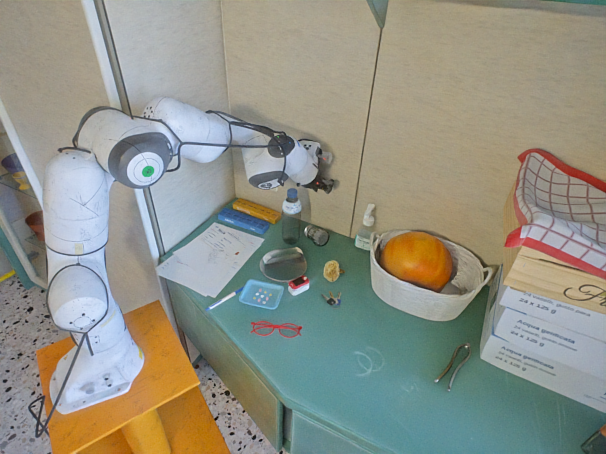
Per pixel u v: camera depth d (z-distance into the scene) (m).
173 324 1.441
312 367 0.950
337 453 0.913
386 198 1.213
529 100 0.894
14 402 1.543
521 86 0.887
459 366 0.958
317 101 1.147
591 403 0.899
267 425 1.066
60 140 1.157
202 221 1.394
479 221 1.108
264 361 0.958
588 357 0.835
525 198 0.784
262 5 1.072
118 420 0.941
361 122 1.116
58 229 0.724
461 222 1.136
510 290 0.840
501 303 0.868
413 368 0.961
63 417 0.942
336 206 1.324
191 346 1.607
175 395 0.997
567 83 0.845
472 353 1.004
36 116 1.148
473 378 0.947
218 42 1.178
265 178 1.017
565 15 0.789
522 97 0.897
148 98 1.007
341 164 1.224
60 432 0.915
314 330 1.038
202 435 1.455
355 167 1.206
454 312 1.052
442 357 0.990
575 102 0.857
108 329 0.905
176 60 1.052
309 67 1.102
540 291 0.746
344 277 1.202
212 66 1.187
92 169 0.706
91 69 0.927
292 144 0.971
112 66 0.901
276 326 1.029
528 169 0.854
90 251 0.781
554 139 0.912
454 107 0.977
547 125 0.904
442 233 1.185
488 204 1.069
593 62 0.807
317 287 1.164
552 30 0.810
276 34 1.097
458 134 1.007
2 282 2.033
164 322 1.173
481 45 0.881
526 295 0.829
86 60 0.918
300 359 0.967
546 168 0.875
